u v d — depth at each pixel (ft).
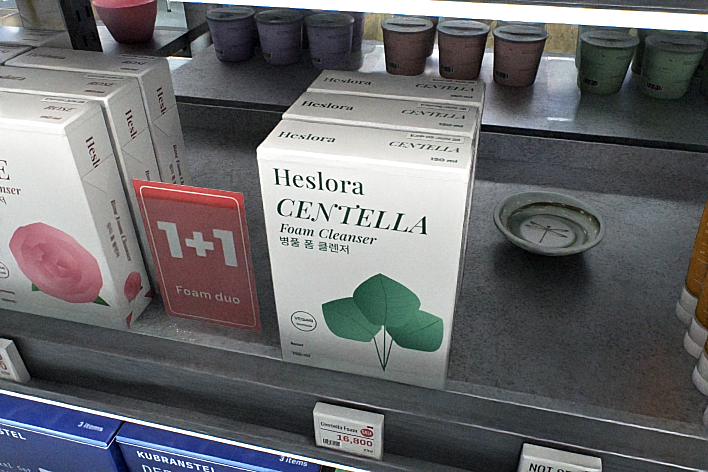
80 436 1.771
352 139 1.094
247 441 1.388
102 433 1.779
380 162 1.027
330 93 1.293
